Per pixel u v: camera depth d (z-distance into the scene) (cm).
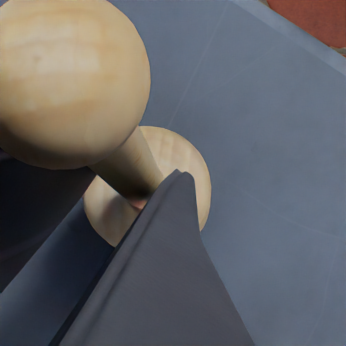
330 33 103.9
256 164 16.4
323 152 16.3
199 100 16.5
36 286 16.3
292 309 16.1
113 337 5.4
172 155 13.8
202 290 7.4
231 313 7.3
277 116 16.4
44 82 5.4
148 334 5.8
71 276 16.3
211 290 7.6
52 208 10.3
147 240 7.7
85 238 16.4
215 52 16.6
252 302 16.1
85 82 5.4
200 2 16.7
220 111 16.5
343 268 16.1
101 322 5.5
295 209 16.3
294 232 16.2
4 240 9.2
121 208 13.8
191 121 16.5
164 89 16.6
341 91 16.4
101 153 5.8
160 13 16.7
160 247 7.7
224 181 16.4
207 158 16.4
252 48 16.6
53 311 16.2
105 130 5.6
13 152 5.8
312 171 16.3
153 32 16.7
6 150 5.8
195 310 6.8
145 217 8.5
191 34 16.7
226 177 16.4
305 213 16.2
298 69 16.5
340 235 16.2
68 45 5.4
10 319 16.3
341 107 16.4
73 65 5.4
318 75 16.5
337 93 16.4
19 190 8.5
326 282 16.1
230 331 6.9
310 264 16.1
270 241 16.2
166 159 13.8
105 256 16.3
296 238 16.2
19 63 5.4
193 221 9.4
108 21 5.6
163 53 16.6
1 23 5.5
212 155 16.4
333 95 16.4
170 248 7.9
